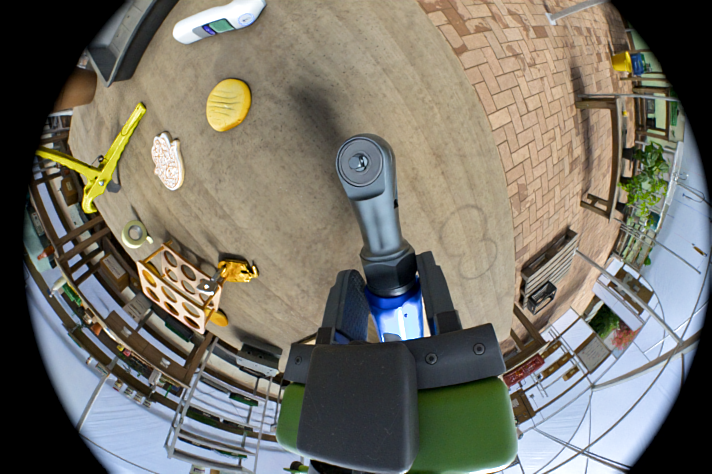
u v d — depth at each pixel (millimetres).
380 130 180
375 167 84
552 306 2313
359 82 148
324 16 95
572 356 1928
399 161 200
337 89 150
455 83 149
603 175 954
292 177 197
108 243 589
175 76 87
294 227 231
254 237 232
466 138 187
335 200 219
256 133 163
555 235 1333
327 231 239
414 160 200
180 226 203
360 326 105
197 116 131
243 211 210
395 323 110
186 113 123
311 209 221
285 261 257
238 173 183
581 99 563
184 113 122
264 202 208
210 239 223
